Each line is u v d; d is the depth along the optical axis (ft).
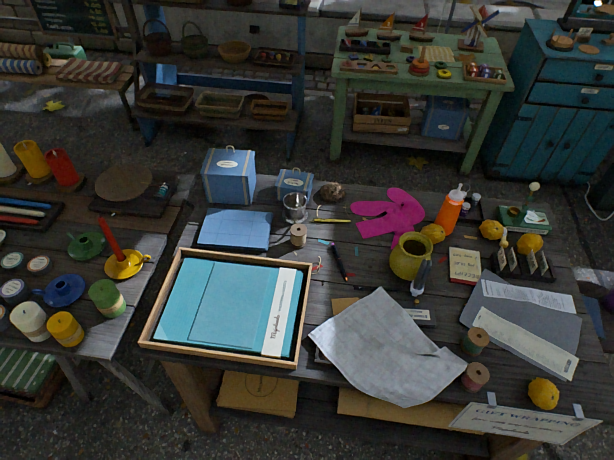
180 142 9.519
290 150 9.012
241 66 8.462
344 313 3.633
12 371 5.549
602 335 4.707
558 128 7.660
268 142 9.579
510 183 8.777
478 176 8.910
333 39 11.265
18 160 5.149
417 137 8.712
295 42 11.470
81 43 12.422
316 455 5.247
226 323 3.490
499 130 8.344
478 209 4.509
